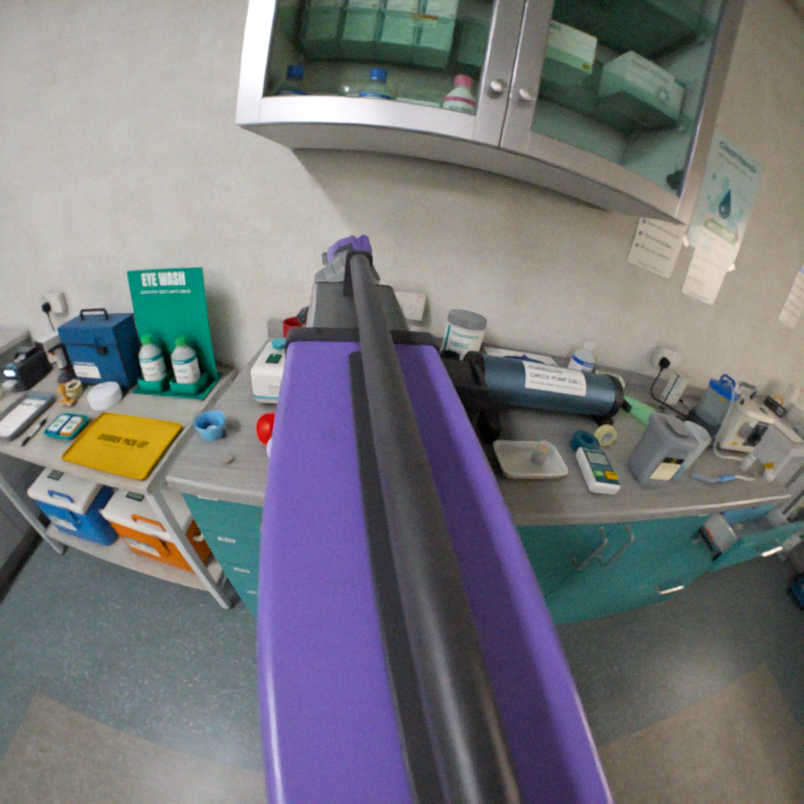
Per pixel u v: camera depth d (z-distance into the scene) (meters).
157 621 0.882
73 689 0.546
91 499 0.834
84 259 0.717
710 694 0.762
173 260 0.775
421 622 0.059
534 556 0.650
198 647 0.859
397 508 0.079
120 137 0.524
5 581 0.691
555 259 0.819
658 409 0.953
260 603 0.078
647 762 0.597
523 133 0.401
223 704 0.722
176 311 0.765
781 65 0.326
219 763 0.555
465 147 0.469
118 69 0.402
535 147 0.414
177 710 0.650
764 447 0.843
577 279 0.850
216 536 0.590
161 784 0.439
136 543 0.874
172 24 0.366
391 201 0.733
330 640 0.073
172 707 0.652
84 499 0.804
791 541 1.319
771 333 0.907
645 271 0.819
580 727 0.058
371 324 0.146
